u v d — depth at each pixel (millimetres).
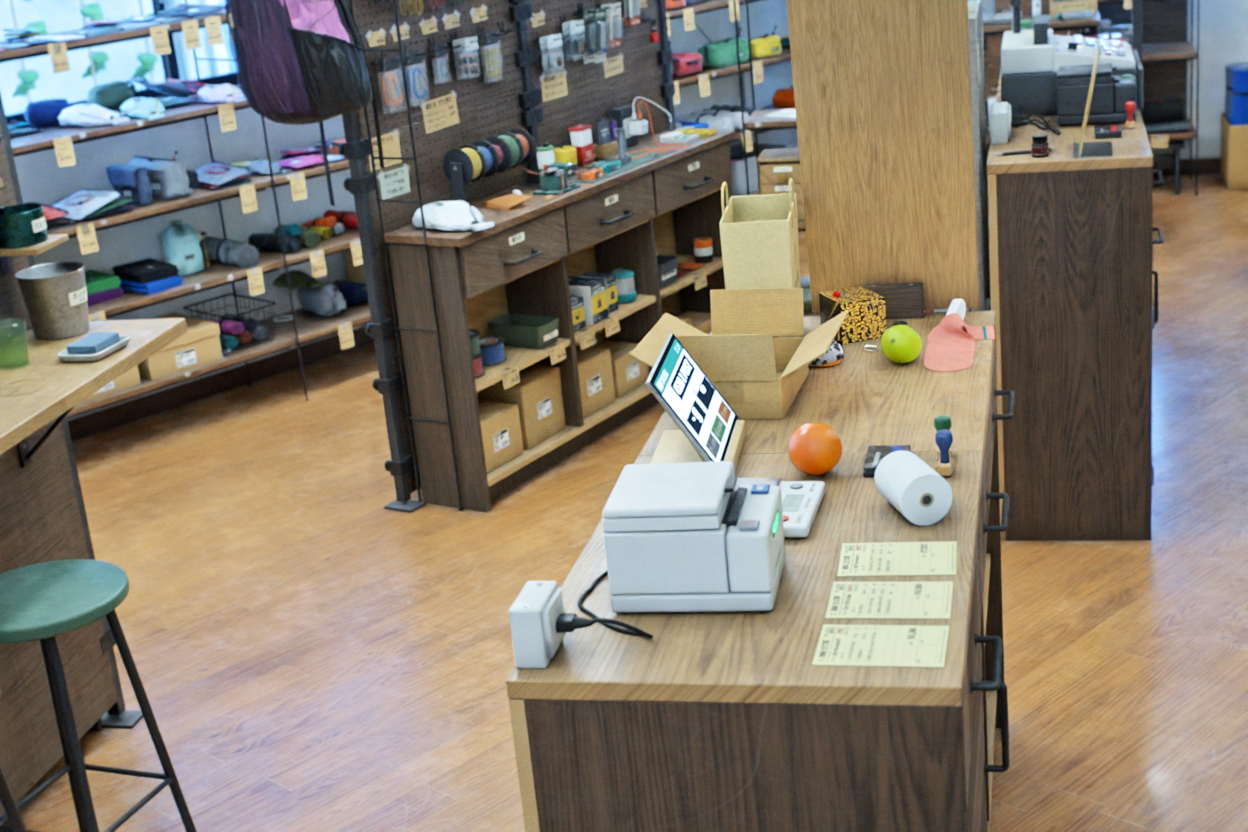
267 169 6018
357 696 4022
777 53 7664
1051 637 3987
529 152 5242
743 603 2206
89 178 5876
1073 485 4426
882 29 3158
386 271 4955
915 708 2005
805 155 3295
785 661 2083
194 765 3788
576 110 5636
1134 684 3750
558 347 5233
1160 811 3289
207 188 5879
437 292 4856
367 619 4411
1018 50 4705
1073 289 4266
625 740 2096
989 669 3590
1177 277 6643
